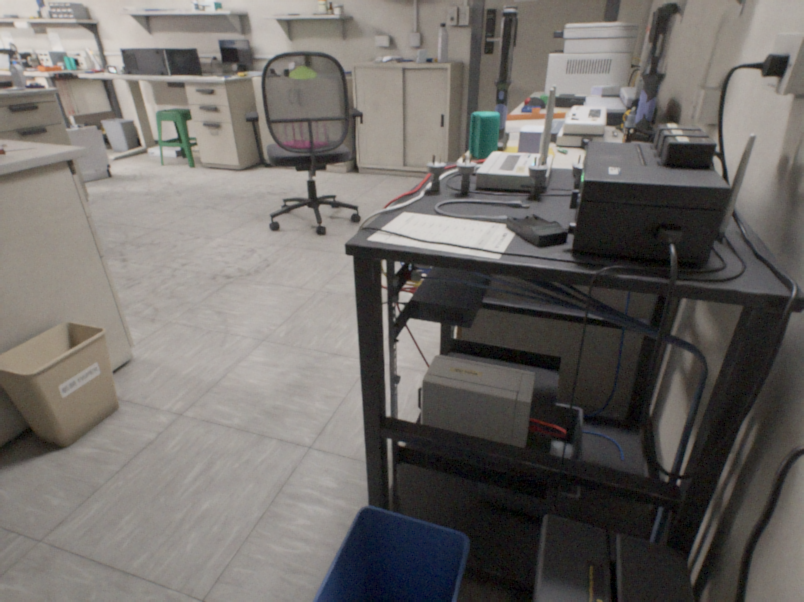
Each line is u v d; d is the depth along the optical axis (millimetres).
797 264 675
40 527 1198
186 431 1474
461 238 770
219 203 3528
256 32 4432
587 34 2294
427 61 3906
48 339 1453
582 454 1275
